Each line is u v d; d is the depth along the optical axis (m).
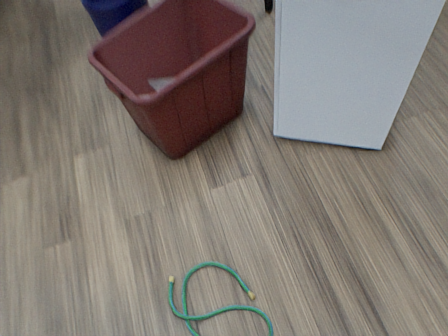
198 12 0.940
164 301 0.854
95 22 0.982
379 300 0.746
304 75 0.761
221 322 0.803
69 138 1.159
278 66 0.764
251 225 0.884
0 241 1.048
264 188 0.918
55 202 1.061
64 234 1.005
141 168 1.039
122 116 1.145
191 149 1.011
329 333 0.742
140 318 0.851
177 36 0.989
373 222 0.817
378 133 0.833
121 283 0.900
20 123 1.247
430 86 0.930
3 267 1.006
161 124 0.861
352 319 0.743
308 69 0.745
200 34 0.994
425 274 0.746
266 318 0.770
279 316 0.779
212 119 0.965
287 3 0.639
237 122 1.027
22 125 1.240
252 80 1.081
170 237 0.922
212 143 1.017
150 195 0.992
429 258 0.758
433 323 0.706
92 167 1.084
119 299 0.884
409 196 0.823
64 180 1.089
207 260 0.872
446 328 0.698
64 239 0.997
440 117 0.887
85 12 1.438
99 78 1.249
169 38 0.979
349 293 0.766
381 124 0.807
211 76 0.836
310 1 0.622
